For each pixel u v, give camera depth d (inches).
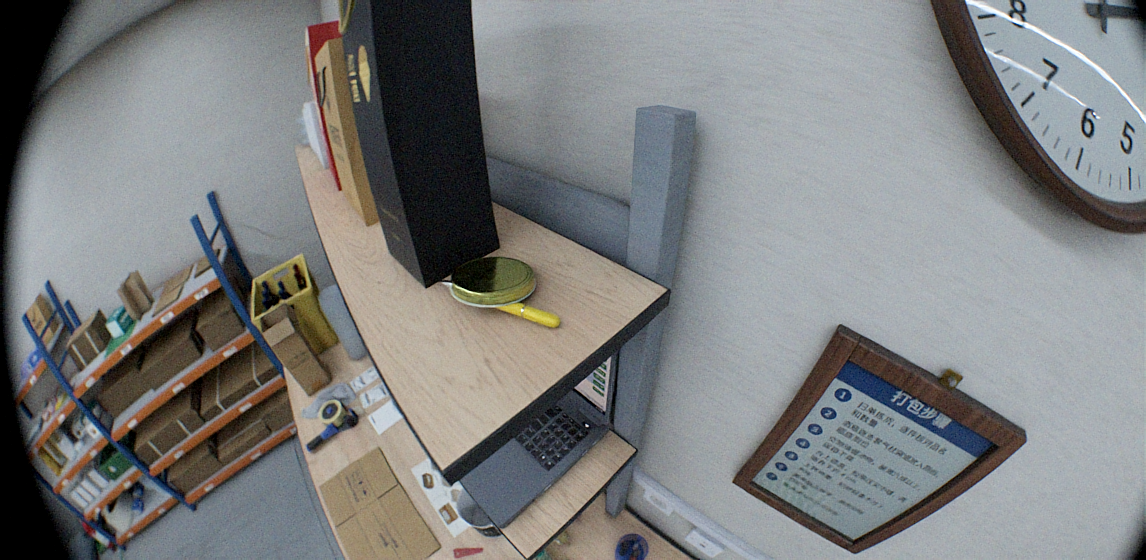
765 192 11.21
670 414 21.26
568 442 20.67
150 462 26.90
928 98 6.03
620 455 20.75
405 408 8.42
